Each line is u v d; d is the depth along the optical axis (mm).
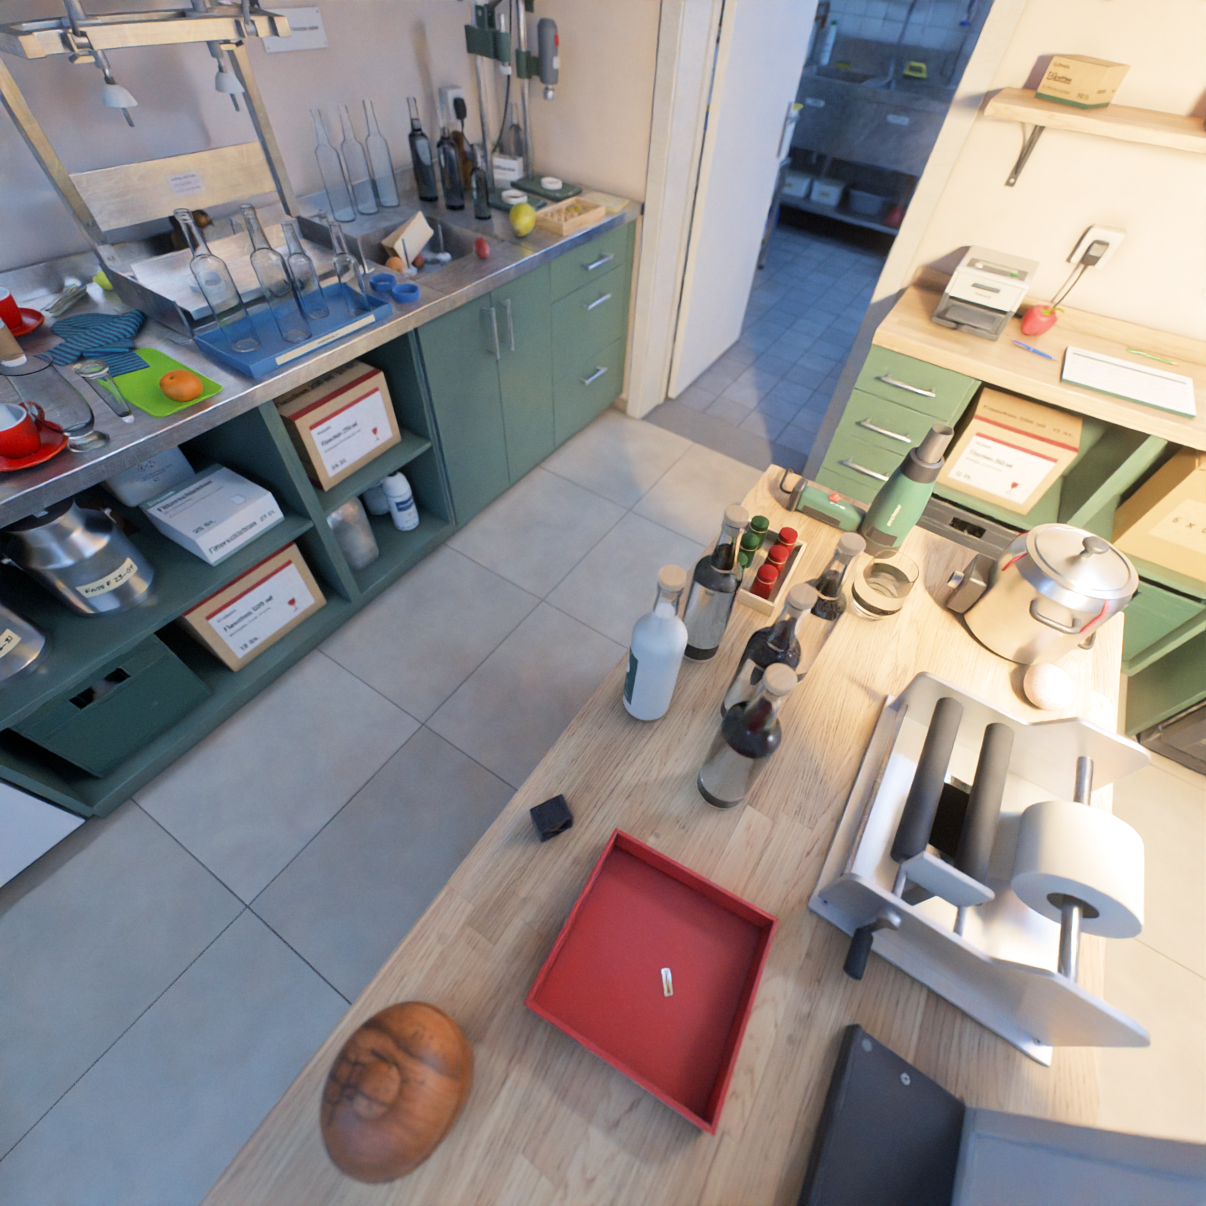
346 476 1676
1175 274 1518
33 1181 1101
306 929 1375
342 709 1737
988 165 1570
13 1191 1090
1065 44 1378
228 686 1628
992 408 1733
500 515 2313
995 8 1390
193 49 1419
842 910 644
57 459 1031
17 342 1249
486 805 1589
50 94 1262
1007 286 1499
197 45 1422
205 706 1585
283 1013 1274
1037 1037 583
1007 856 638
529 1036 565
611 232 2073
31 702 1183
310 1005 1286
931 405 1673
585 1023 570
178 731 1536
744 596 917
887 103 3744
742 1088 552
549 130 2144
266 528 1518
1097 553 780
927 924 558
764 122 2385
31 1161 1117
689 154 2081
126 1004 1270
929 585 990
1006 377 1506
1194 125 1283
